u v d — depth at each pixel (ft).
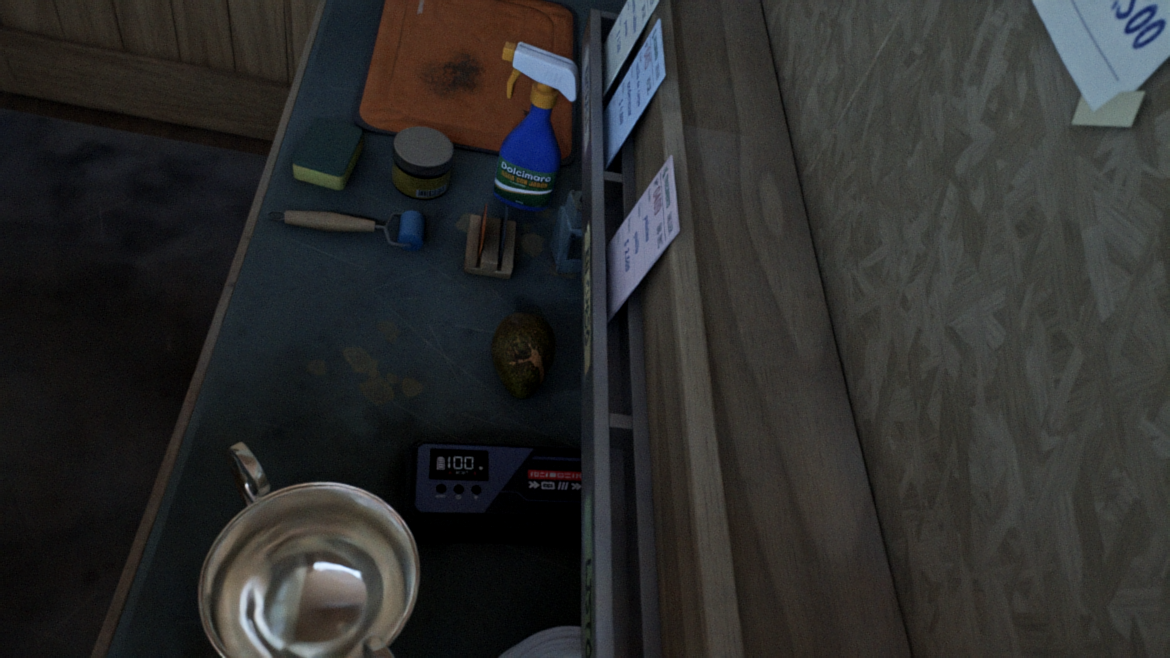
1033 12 1.667
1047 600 1.420
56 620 5.061
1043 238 1.542
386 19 4.453
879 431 1.975
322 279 3.386
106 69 7.197
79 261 6.557
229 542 2.075
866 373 2.067
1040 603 1.433
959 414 1.701
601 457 2.001
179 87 7.317
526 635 2.713
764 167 2.604
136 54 7.147
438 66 4.323
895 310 1.980
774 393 2.071
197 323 6.448
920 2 2.081
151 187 7.138
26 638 4.980
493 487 2.828
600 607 1.782
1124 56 1.410
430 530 2.754
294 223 3.486
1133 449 1.296
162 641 2.487
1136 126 1.382
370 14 4.493
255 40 7.042
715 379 2.057
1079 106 1.489
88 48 7.063
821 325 2.247
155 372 6.132
